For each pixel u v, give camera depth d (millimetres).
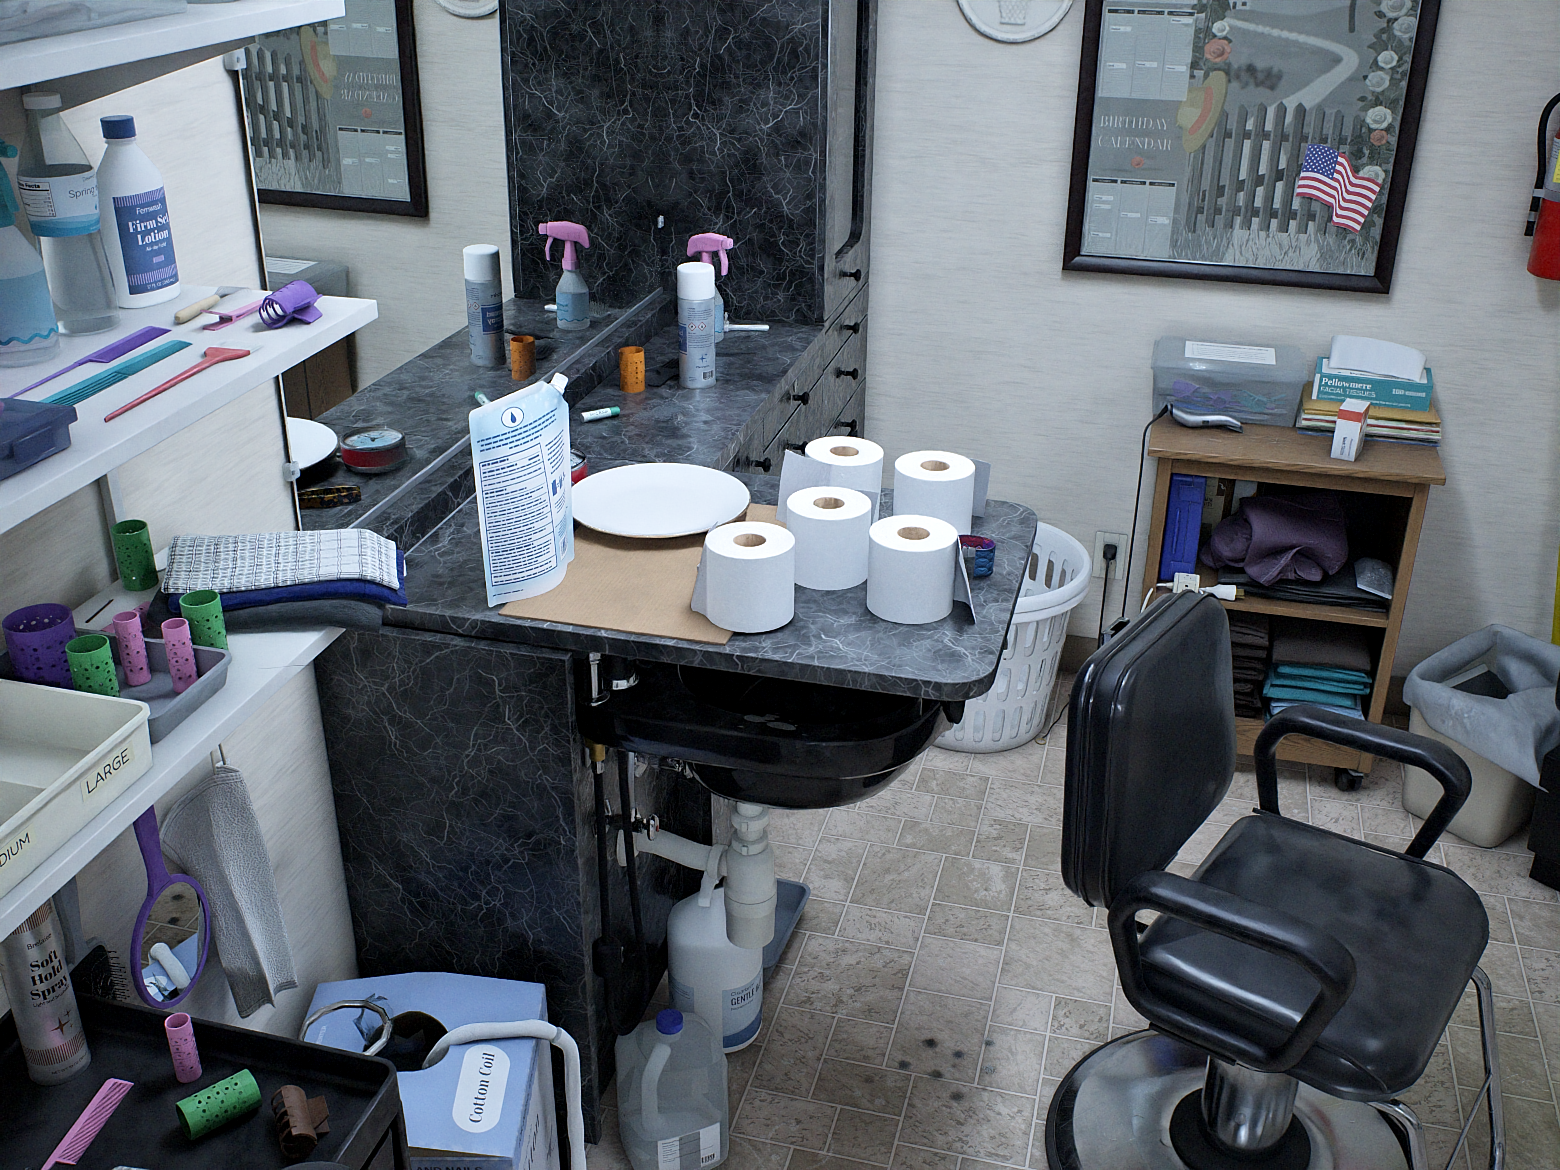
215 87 1651
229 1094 1342
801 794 2011
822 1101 2467
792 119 2888
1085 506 3534
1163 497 3073
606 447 2450
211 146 1657
